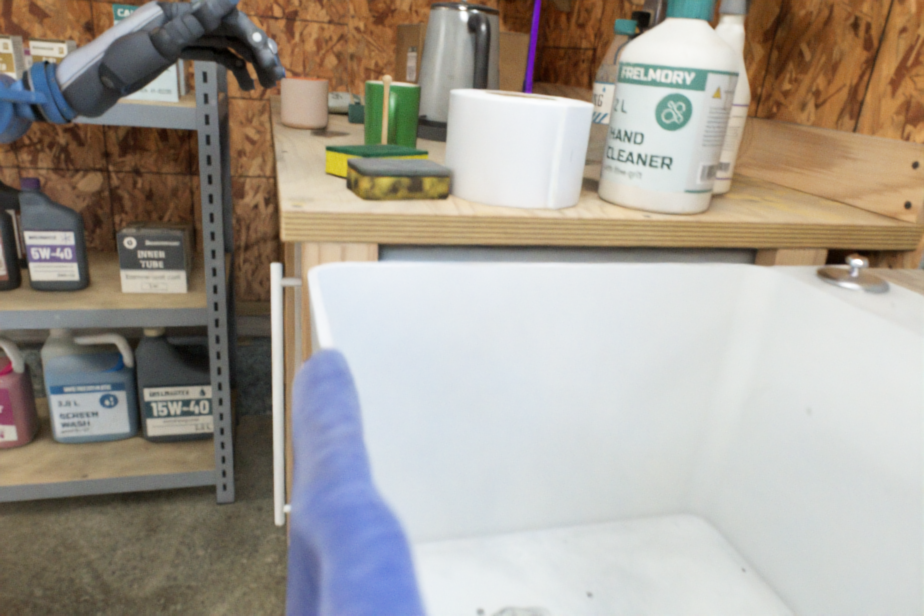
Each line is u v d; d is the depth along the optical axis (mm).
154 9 690
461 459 689
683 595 678
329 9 1725
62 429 1555
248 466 1731
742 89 828
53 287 1395
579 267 654
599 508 760
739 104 830
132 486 1505
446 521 709
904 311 606
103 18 1605
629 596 670
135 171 1749
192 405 1598
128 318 1364
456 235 649
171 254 1425
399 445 664
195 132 1751
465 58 1104
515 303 648
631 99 702
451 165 710
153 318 1377
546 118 653
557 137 665
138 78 702
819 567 633
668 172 702
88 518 1498
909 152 800
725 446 760
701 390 744
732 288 711
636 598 669
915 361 550
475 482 703
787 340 682
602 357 695
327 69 1778
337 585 239
